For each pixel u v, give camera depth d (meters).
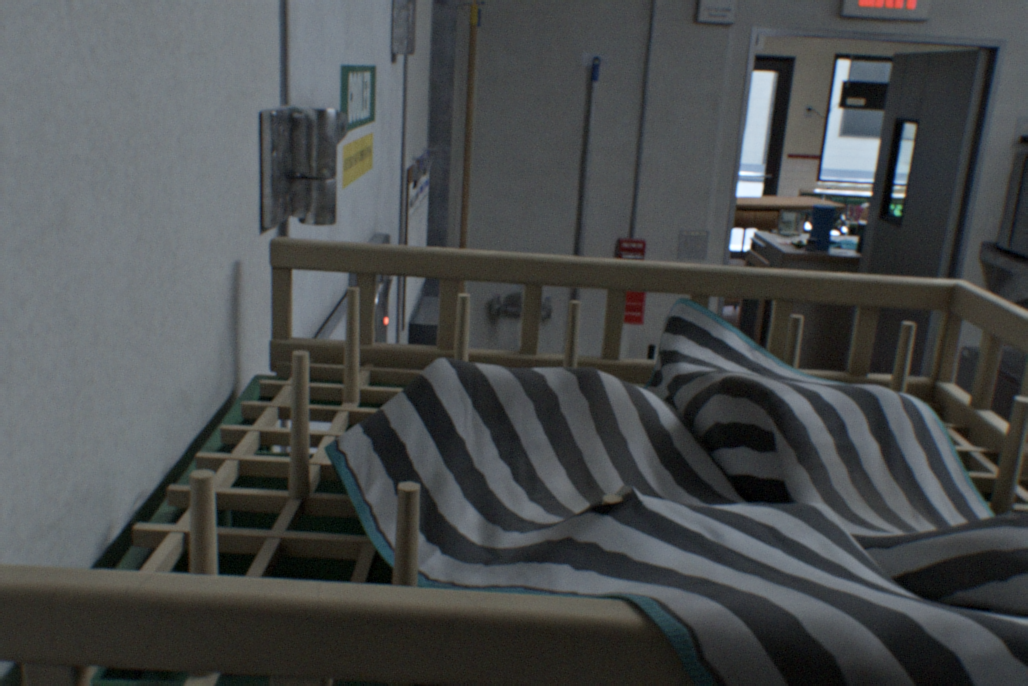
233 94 0.683
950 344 0.725
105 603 0.243
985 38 3.775
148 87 0.523
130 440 0.526
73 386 0.452
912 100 4.421
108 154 0.476
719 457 0.489
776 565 0.289
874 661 0.240
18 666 0.417
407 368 0.734
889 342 4.503
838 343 6.100
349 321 0.633
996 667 0.242
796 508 0.339
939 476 0.470
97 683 0.385
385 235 1.464
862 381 0.734
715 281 0.715
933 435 0.484
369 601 0.245
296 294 0.932
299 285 0.943
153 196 0.539
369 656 0.246
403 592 0.250
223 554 0.500
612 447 0.467
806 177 9.593
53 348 0.429
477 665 0.246
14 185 0.388
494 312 3.960
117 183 0.488
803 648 0.242
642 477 0.460
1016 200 3.820
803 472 0.435
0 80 0.373
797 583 0.271
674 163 3.885
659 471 0.465
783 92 9.453
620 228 3.950
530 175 3.892
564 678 0.247
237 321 0.726
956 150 3.962
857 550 0.319
